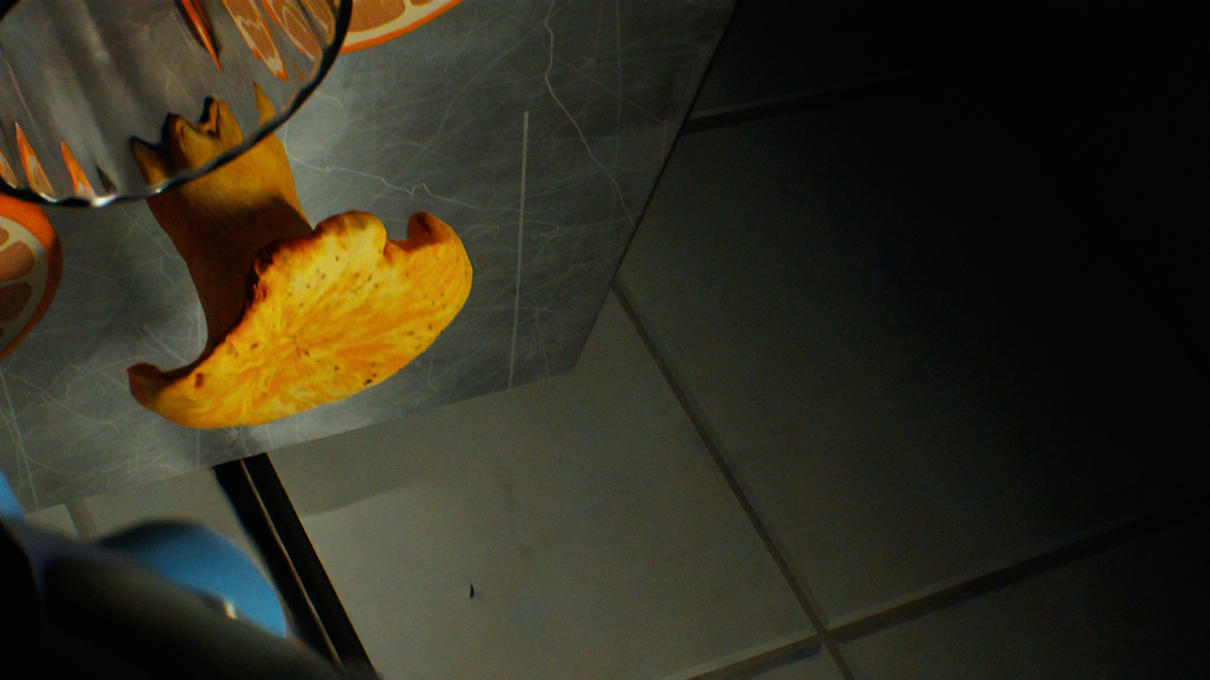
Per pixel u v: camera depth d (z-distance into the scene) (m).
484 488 0.720
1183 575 0.775
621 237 0.674
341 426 0.687
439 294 0.539
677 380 0.767
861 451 0.770
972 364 0.808
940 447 0.781
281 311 0.508
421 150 0.592
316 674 0.104
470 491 0.718
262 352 0.517
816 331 0.797
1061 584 0.759
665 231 0.806
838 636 0.722
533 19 0.569
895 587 0.740
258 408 0.537
